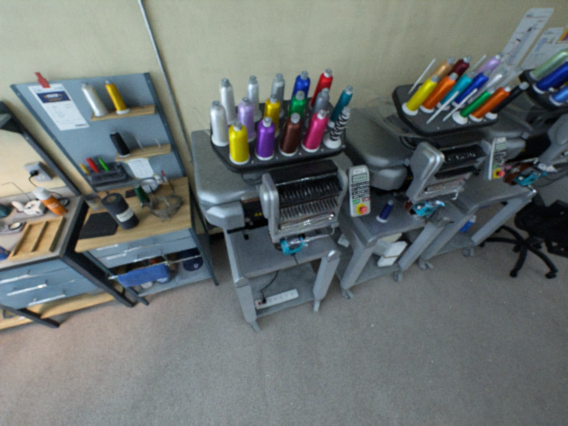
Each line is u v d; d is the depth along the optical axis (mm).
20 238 1227
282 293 1682
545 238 1747
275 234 883
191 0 1027
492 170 1108
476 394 1474
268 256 1215
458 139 923
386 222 1382
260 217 983
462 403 1443
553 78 1059
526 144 1288
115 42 1051
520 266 1984
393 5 1282
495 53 1715
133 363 1583
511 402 1446
